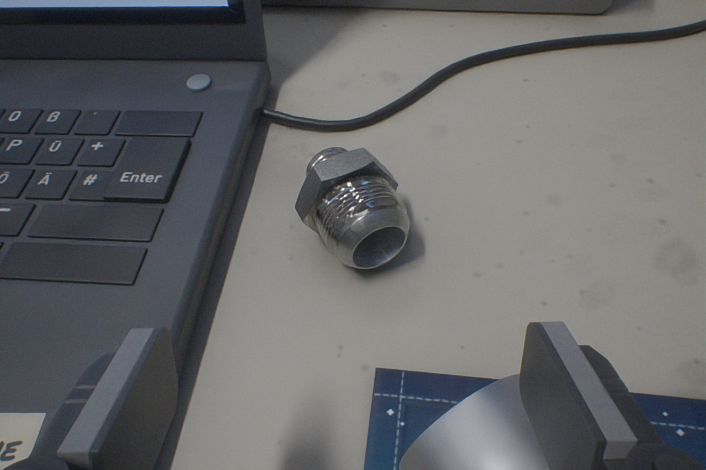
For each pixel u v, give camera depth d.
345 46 0.315
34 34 0.287
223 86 0.272
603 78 0.284
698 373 0.188
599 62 0.292
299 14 0.338
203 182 0.233
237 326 0.210
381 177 0.211
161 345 0.120
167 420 0.123
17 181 0.239
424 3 0.327
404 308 0.210
